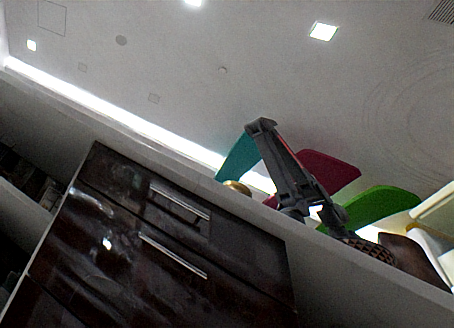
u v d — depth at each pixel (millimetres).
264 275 550
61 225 609
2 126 1149
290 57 2548
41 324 459
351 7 2149
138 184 715
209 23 2829
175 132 3690
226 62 2905
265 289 528
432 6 1880
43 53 4475
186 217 648
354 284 567
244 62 2802
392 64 2149
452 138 2114
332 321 644
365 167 2578
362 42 2202
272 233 630
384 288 532
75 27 3856
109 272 537
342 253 562
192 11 2872
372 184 2605
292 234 600
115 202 671
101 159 773
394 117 2284
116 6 3349
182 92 3361
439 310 487
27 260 841
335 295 606
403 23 2012
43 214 651
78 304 489
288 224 613
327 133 2645
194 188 704
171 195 695
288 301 512
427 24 1938
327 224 751
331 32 2289
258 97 2875
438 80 2026
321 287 619
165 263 559
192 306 498
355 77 2328
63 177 1055
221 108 3166
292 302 511
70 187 708
